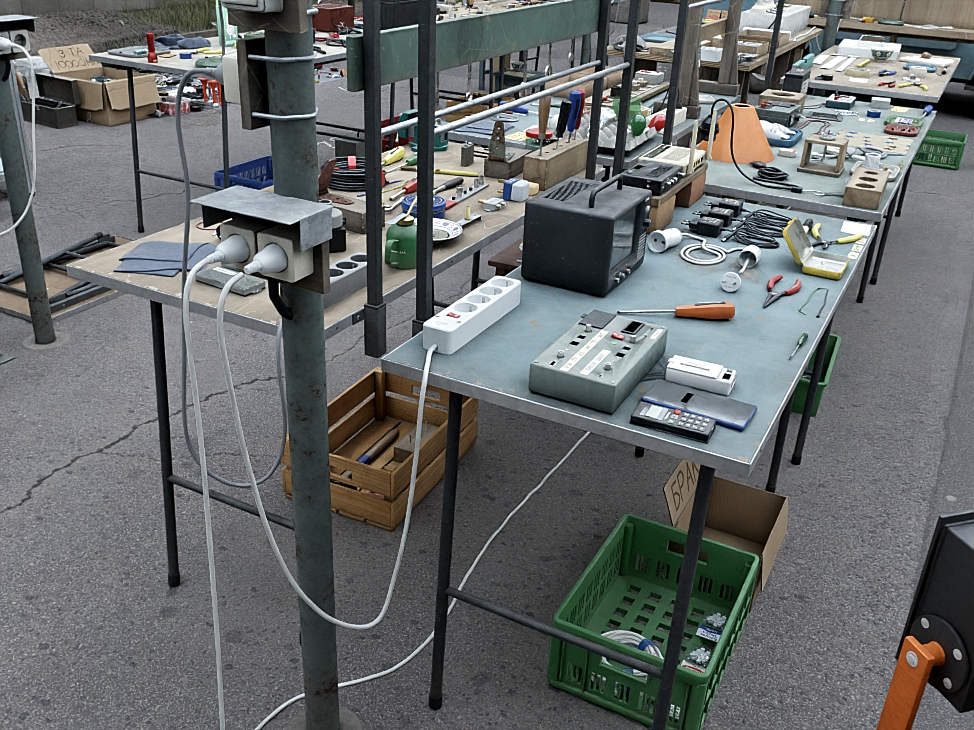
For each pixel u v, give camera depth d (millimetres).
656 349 1424
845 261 1892
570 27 2065
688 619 2005
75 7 8945
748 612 2010
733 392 1376
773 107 3012
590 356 1354
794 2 5988
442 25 1597
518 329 1544
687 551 1403
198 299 1599
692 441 1245
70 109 5713
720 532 2299
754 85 7712
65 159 5083
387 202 2142
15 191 2837
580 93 2345
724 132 2583
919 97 3501
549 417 1322
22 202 2858
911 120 3122
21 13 8473
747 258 1852
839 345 3053
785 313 1653
